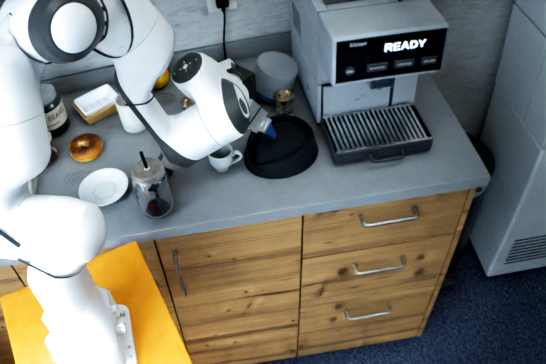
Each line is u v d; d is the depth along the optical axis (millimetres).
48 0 703
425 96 1375
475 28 1518
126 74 901
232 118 990
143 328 1172
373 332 1812
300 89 1494
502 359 1812
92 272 1286
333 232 1385
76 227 862
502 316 1900
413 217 1287
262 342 1834
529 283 1938
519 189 1625
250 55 1618
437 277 1560
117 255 1296
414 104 1367
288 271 1516
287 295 1612
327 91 1293
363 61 1099
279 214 1290
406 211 1322
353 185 1266
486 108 1772
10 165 823
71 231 863
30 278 1019
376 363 1941
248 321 1723
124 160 1491
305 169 1324
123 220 1372
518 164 1602
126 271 1265
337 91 1292
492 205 1840
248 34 1579
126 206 1395
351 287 1589
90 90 1708
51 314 1074
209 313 1678
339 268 1511
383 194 1237
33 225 879
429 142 1235
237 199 1325
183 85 1010
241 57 1625
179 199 1367
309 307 1669
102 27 752
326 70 1170
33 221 879
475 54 1596
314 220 1347
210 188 1364
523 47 1416
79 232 862
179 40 1597
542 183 1556
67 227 864
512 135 1603
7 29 780
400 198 1248
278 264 1489
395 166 1268
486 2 1442
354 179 1276
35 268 936
